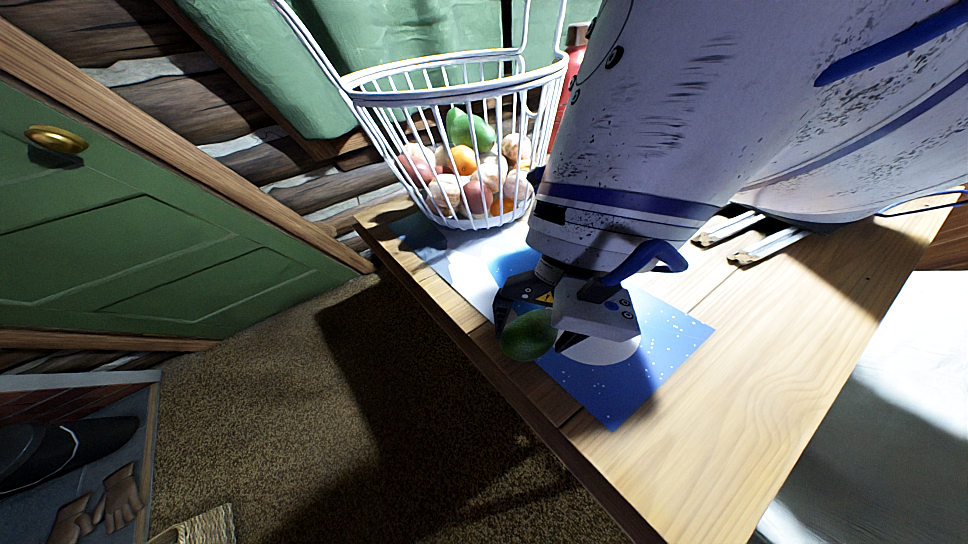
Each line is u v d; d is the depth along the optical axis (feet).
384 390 2.961
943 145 0.274
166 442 2.787
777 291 0.998
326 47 1.726
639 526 0.659
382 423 2.722
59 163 1.596
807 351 0.835
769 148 0.232
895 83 0.204
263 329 3.729
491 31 2.118
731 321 0.930
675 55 0.193
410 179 1.007
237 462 2.595
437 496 2.273
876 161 0.290
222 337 3.608
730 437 0.699
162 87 1.630
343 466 2.490
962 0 0.166
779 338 0.872
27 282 1.963
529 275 0.565
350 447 2.596
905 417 1.248
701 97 0.200
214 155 2.048
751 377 0.797
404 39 1.943
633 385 0.799
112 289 2.315
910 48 0.166
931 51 0.187
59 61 1.300
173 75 1.635
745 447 0.681
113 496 2.426
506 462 2.396
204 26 1.346
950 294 1.492
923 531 0.885
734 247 1.178
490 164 1.099
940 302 1.497
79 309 2.293
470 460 2.431
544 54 2.520
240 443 2.713
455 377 2.990
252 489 2.429
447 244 1.360
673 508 0.615
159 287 2.567
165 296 2.678
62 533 2.272
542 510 2.150
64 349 2.595
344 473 2.450
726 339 0.886
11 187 1.550
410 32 1.912
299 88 1.722
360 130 2.399
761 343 0.866
